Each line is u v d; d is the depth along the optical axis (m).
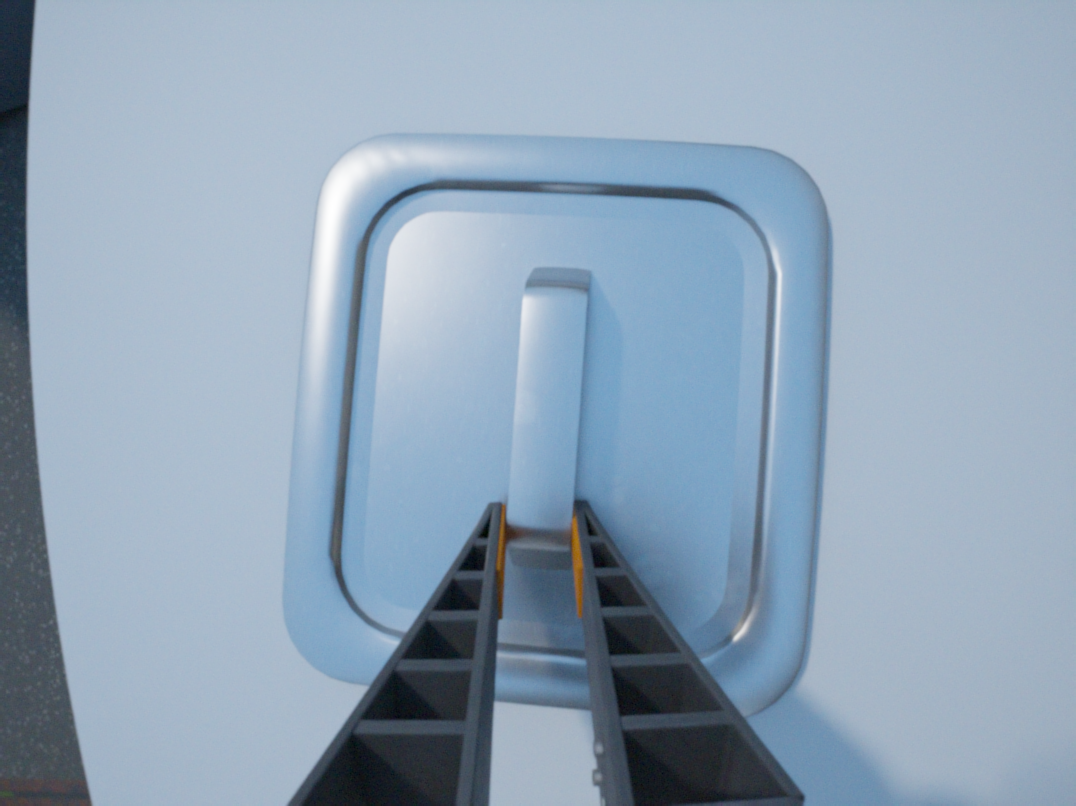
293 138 0.211
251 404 0.207
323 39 0.212
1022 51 0.195
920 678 0.188
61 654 1.158
